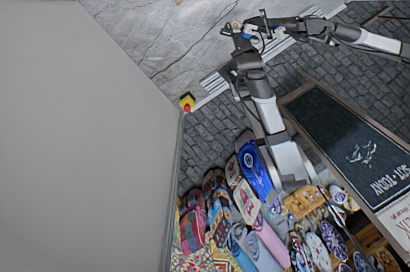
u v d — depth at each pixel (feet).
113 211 0.967
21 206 0.740
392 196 2.204
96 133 1.220
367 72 4.761
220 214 3.635
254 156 3.887
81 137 1.125
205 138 4.712
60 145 1.007
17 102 1.003
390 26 4.828
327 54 4.803
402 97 4.719
